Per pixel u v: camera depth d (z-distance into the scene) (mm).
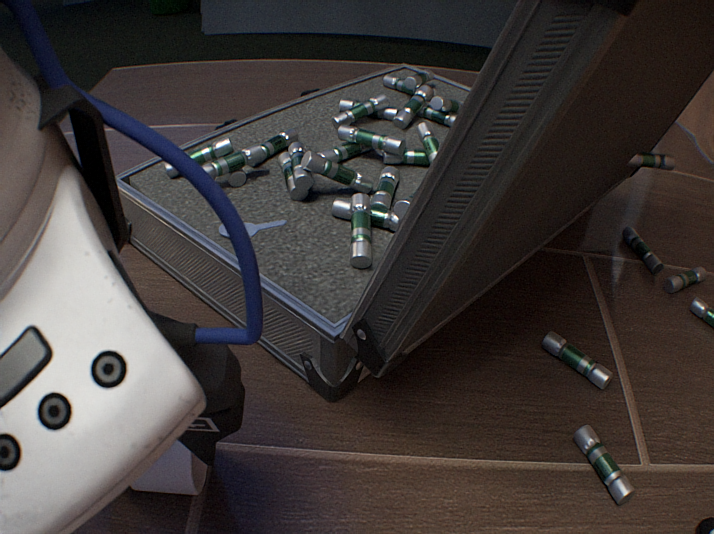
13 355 125
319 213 432
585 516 337
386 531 334
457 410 389
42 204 130
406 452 368
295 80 735
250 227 418
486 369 412
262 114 539
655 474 355
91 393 128
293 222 424
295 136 494
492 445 372
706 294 475
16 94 117
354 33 2993
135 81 756
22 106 119
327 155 465
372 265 394
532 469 360
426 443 373
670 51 229
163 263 469
